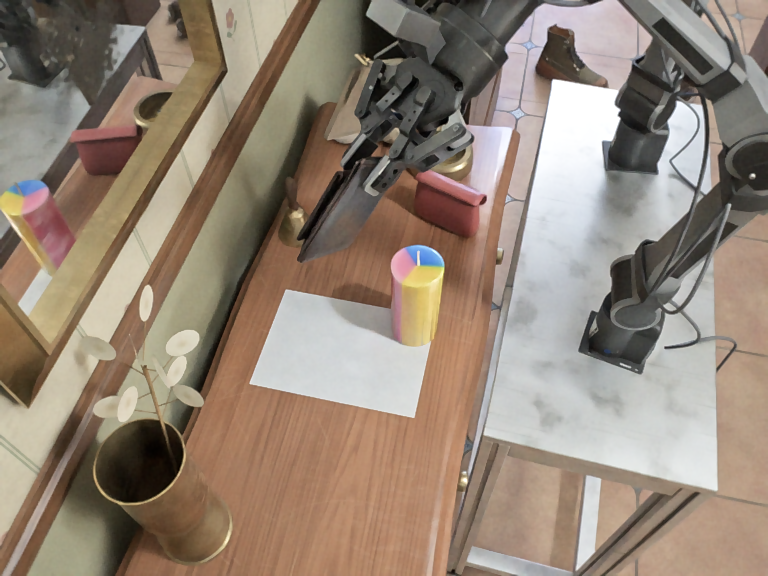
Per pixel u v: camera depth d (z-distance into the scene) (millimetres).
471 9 563
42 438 638
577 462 879
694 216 750
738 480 1659
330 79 1425
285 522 820
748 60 607
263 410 910
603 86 2508
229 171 943
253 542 806
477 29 553
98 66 595
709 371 943
